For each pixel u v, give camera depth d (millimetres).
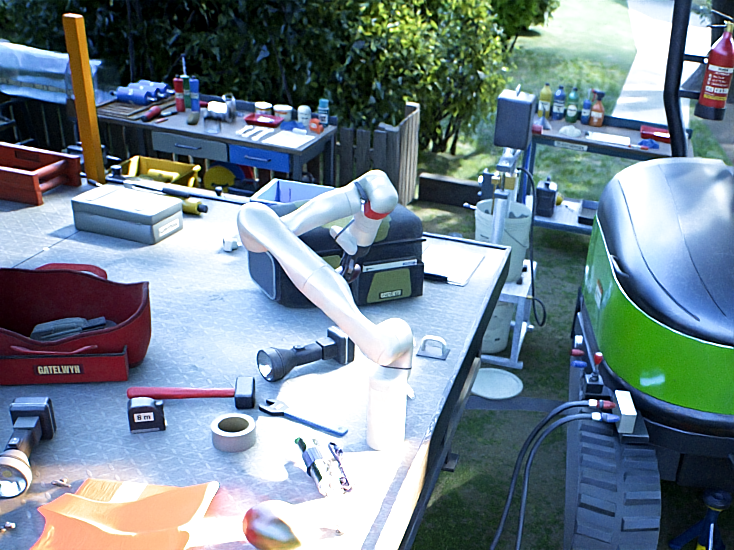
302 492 1902
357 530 1819
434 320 2737
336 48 6876
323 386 2298
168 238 2997
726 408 3031
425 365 2476
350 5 6671
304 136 5168
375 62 6920
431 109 7237
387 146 5663
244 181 5216
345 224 2613
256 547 1691
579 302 4538
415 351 2541
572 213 6162
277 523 1670
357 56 6606
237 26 6649
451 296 2914
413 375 2417
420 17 6898
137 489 1826
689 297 2907
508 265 3359
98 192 2981
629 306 3046
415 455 2067
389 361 1929
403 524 1957
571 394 4319
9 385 2096
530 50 13882
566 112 5982
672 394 3037
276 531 1665
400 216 2747
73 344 2092
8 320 2237
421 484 2120
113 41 7130
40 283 2232
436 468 2799
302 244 1966
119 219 2897
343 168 5751
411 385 2368
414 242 2774
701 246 3010
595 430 3338
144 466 1902
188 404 2135
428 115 6995
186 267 2815
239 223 1949
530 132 4162
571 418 2966
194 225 3132
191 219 3177
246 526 1683
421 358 2509
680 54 3365
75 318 2236
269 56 6686
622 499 2982
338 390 2291
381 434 2054
